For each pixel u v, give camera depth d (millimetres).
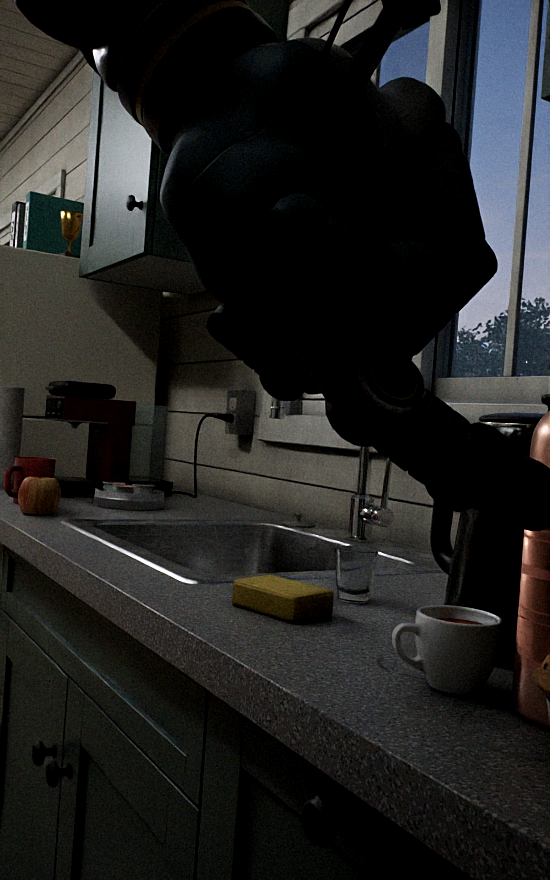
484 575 720
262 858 697
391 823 546
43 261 2130
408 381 349
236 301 395
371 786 504
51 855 1170
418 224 380
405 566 1235
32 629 1322
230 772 737
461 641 594
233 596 852
